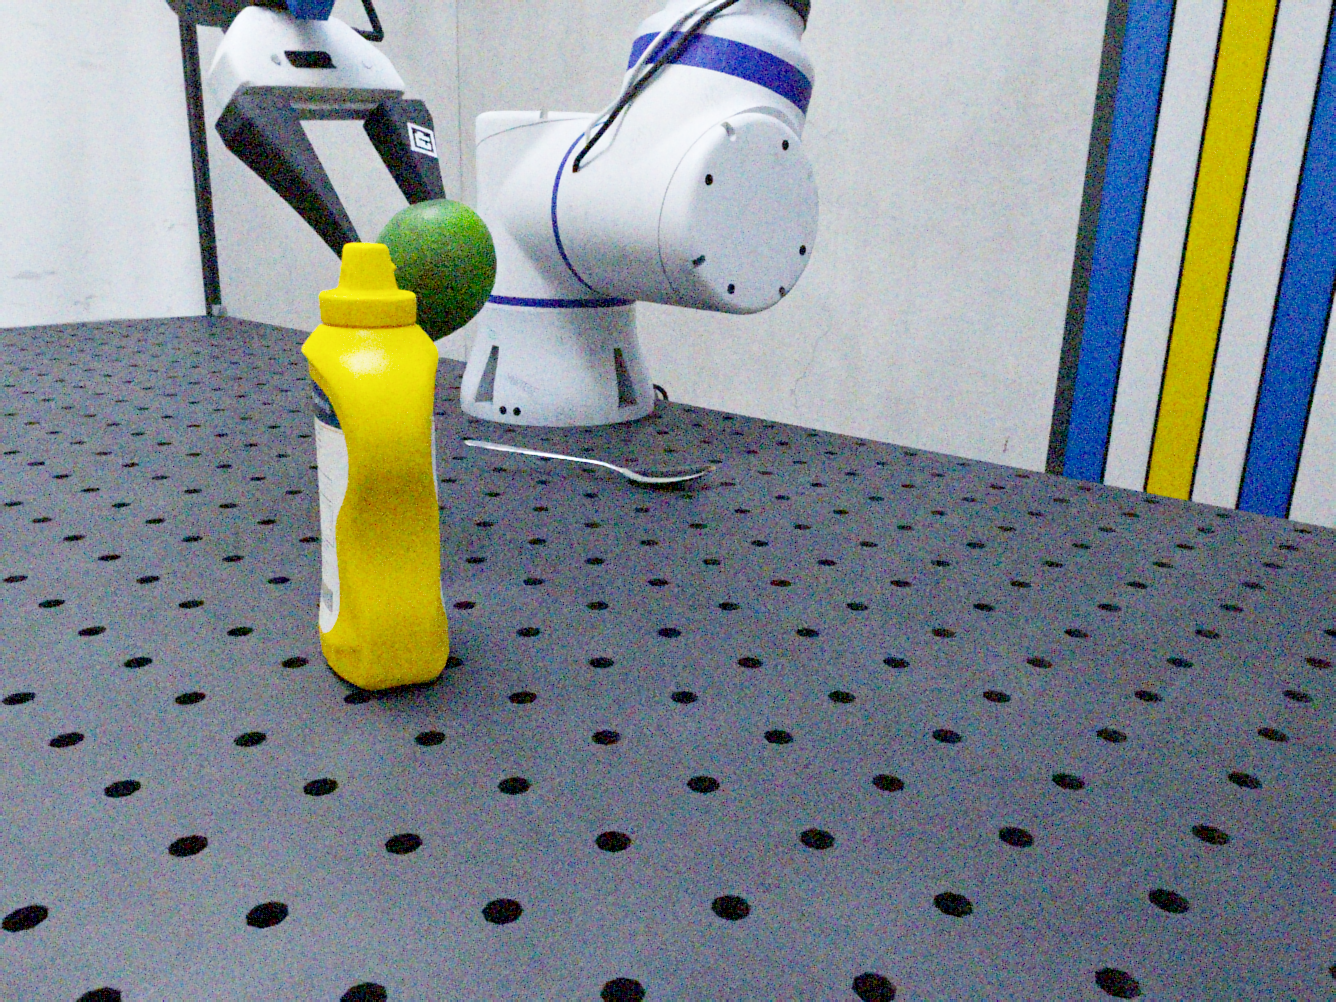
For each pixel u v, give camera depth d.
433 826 0.366
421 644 0.457
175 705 0.445
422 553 0.455
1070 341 1.748
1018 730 0.446
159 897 0.326
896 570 0.634
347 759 0.408
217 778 0.392
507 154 0.952
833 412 2.083
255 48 0.537
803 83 0.845
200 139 1.664
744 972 0.302
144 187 1.651
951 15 1.775
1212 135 1.527
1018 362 1.818
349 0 2.341
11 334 1.467
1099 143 1.658
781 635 0.535
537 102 2.442
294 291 2.384
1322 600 0.606
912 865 0.353
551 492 0.777
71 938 0.307
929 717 0.454
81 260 1.606
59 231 1.567
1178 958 0.313
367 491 0.432
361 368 0.429
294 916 0.319
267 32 0.548
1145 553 0.679
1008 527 0.727
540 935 0.314
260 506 0.722
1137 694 0.486
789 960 0.307
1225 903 0.338
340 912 0.322
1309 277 1.483
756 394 2.198
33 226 1.537
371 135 0.608
